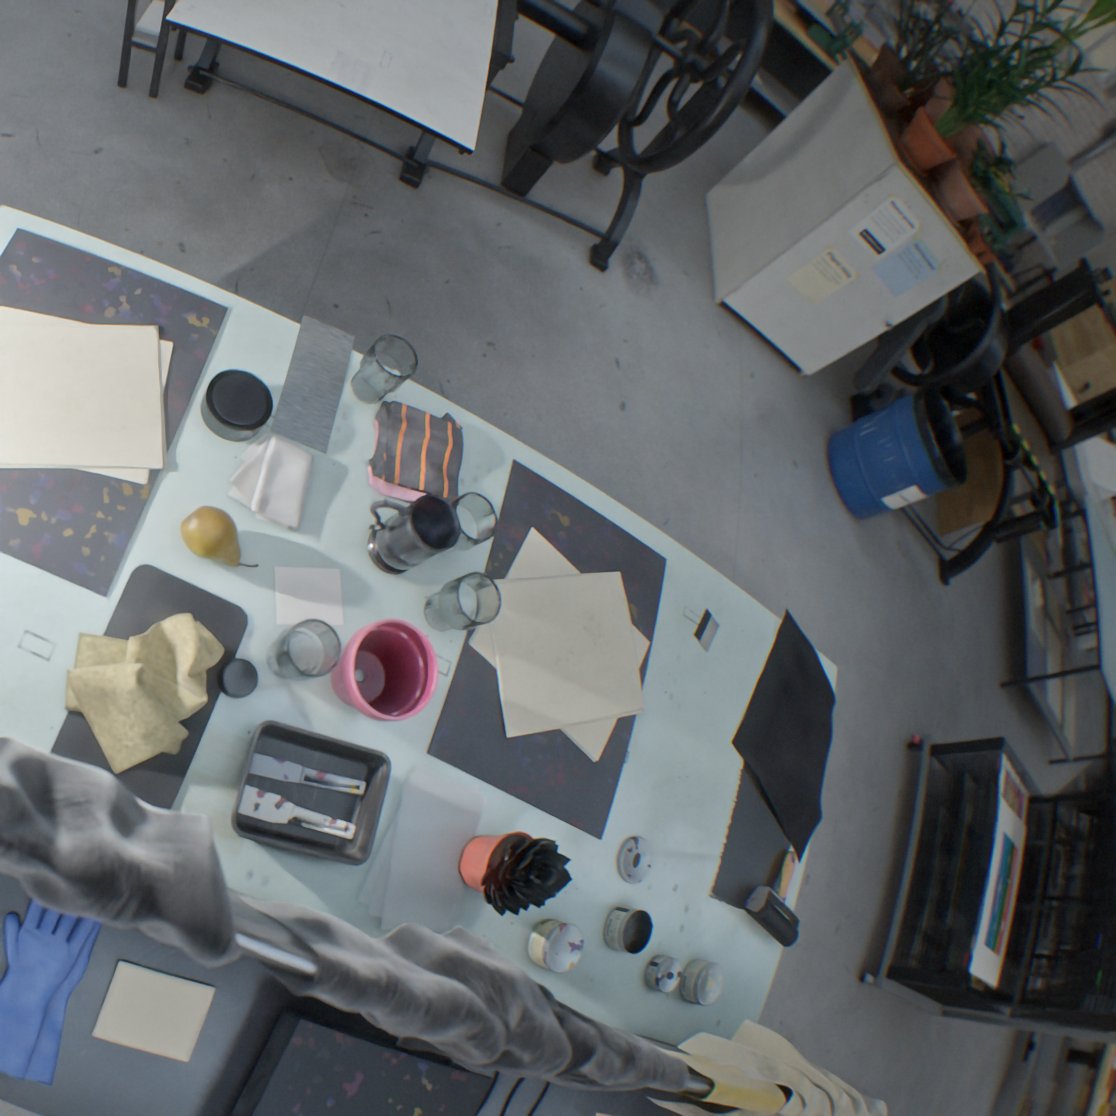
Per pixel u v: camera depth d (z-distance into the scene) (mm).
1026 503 2025
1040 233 2065
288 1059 850
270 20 1397
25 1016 923
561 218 2238
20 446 1087
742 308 2235
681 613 1086
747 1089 592
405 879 987
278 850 993
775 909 925
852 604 2084
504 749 1025
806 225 1724
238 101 2371
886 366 1930
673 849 1001
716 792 1022
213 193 2266
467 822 1006
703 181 2508
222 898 648
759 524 2123
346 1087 842
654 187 2451
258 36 1380
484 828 1004
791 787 1020
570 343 2220
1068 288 871
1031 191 1899
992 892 1250
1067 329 2017
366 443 1119
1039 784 1947
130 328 1134
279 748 1017
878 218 1399
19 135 2294
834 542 2135
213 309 1153
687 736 1041
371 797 980
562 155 1986
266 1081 864
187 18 1383
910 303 1536
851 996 1746
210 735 1022
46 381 1110
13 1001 926
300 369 1139
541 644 1055
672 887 988
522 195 2337
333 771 1013
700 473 2148
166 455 1094
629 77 1564
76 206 2233
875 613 2084
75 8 2461
